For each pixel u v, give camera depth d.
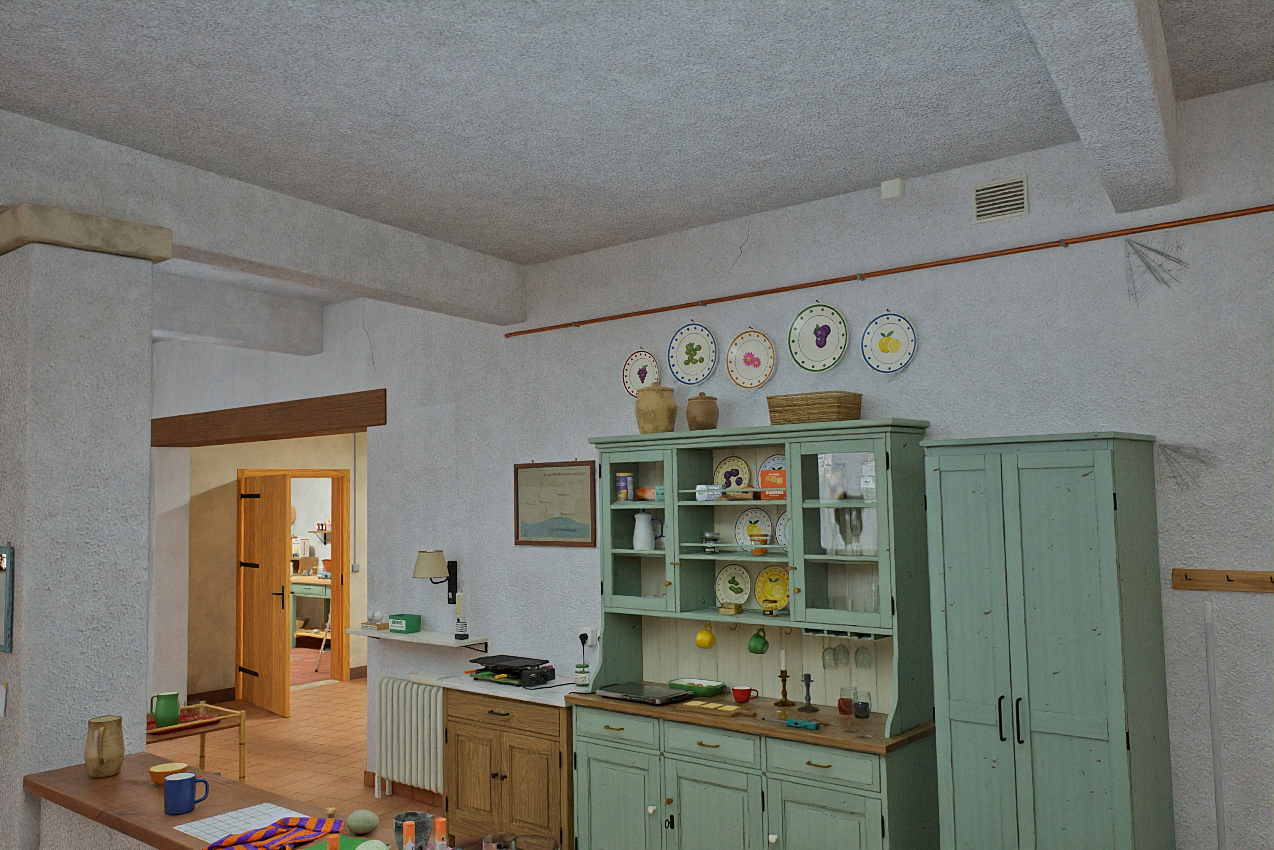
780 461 4.692
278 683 8.903
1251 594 3.503
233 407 7.968
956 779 3.642
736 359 4.901
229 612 9.604
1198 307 3.642
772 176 4.301
